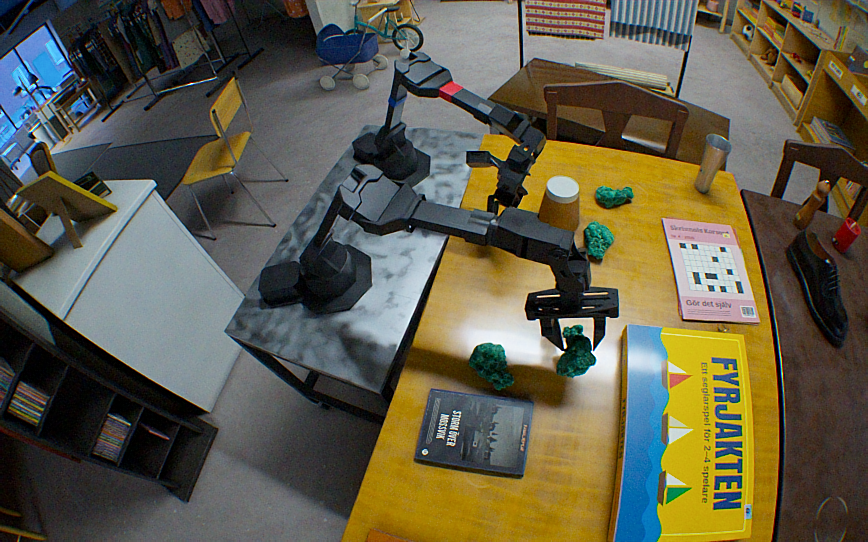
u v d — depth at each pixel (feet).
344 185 2.047
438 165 3.879
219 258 7.002
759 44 8.286
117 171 10.709
